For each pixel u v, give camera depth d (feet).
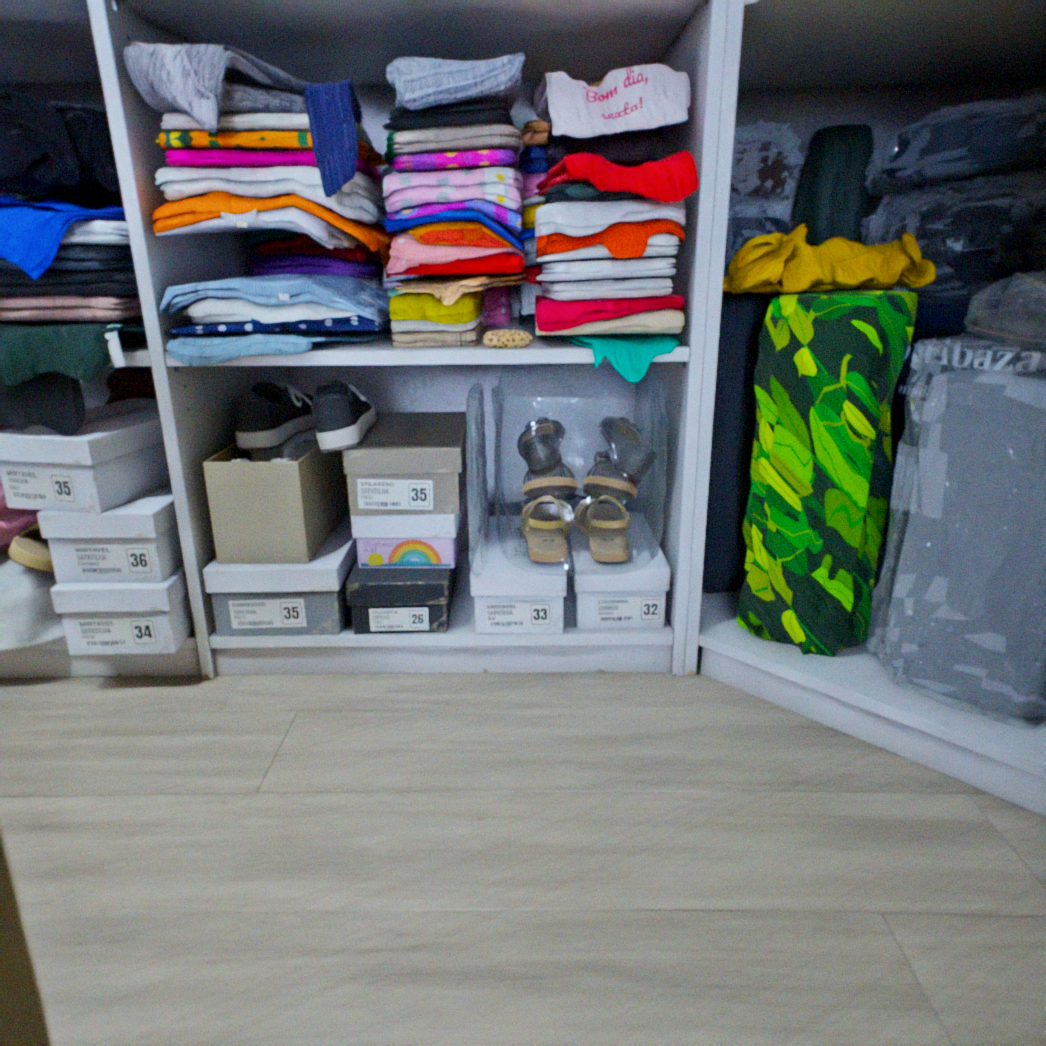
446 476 3.868
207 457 3.971
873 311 3.211
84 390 5.363
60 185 3.939
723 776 3.244
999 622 3.075
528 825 2.981
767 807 3.065
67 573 3.743
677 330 3.475
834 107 4.771
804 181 4.657
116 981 2.391
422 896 2.666
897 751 3.368
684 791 3.161
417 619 3.938
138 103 3.343
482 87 3.182
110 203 4.377
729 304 3.882
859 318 3.209
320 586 3.865
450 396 5.344
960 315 3.588
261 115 3.257
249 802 3.131
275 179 3.308
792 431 3.468
